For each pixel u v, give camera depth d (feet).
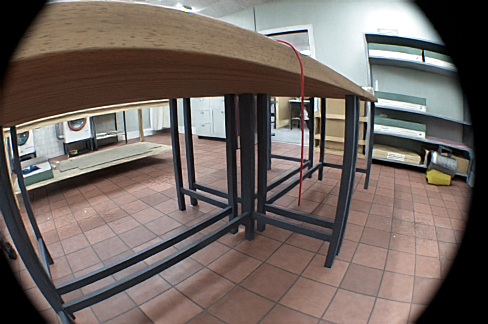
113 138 16.580
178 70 0.693
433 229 3.319
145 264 3.444
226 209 4.186
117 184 7.322
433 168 5.569
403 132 7.216
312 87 1.688
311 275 3.077
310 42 10.509
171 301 2.662
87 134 12.964
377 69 8.603
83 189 6.790
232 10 12.711
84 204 5.633
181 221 4.978
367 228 4.100
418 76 7.115
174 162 5.188
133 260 2.735
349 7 8.327
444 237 2.876
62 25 0.227
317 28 9.999
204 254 3.811
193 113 17.761
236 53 0.568
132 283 2.305
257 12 11.966
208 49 0.492
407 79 7.617
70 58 0.285
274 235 4.324
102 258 3.433
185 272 3.319
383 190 5.876
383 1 6.828
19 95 0.403
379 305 2.076
